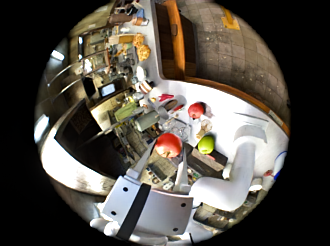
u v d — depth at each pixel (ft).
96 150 4.171
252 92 1.239
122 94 10.427
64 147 0.482
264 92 0.837
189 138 1.638
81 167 0.787
